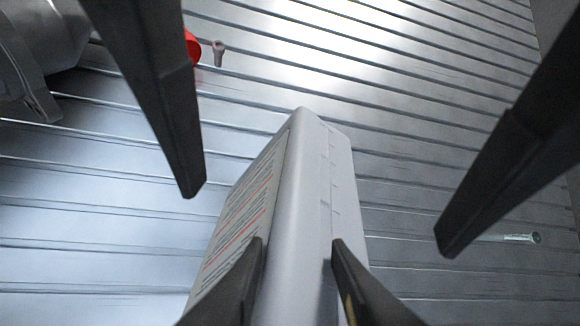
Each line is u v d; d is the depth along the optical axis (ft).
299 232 0.398
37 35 0.874
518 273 1.630
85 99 1.136
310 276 0.357
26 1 0.845
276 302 0.310
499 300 1.501
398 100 1.631
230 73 1.374
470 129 1.791
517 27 2.198
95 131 1.110
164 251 1.113
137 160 1.130
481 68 1.933
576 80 0.172
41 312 0.927
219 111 1.286
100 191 1.064
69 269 0.977
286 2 1.561
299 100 1.429
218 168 1.220
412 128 1.610
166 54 0.233
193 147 0.306
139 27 0.201
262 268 0.375
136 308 1.007
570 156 0.190
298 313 0.311
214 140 1.245
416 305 1.342
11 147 1.014
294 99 1.422
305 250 0.382
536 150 0.196
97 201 1.053
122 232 1.053
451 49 1.893
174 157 0.286
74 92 1.122
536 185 0.211
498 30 2.105
